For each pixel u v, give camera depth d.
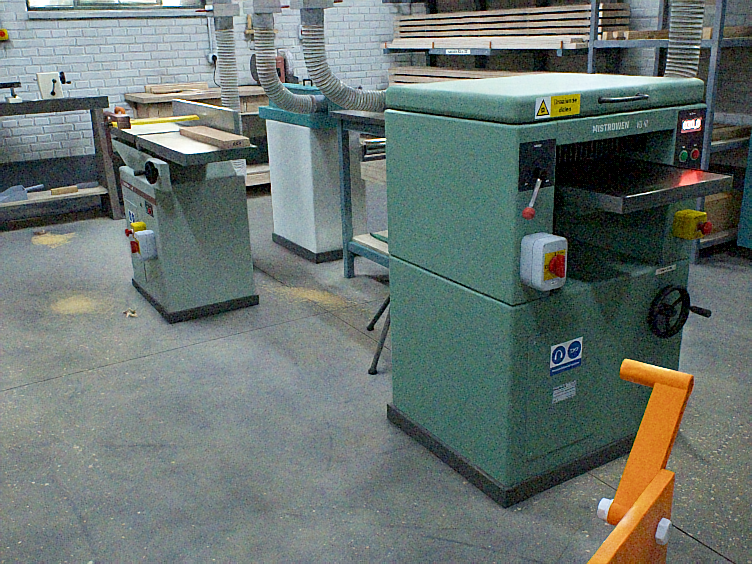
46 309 3.751
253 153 3.070
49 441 2.510
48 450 2.455
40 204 5.727
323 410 2.655
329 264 4.326
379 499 2.140
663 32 4.362
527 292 1.923
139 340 3.326
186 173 3.417
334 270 4.213
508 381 1.981
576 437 2.176
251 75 6.349
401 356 2.445
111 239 5.026
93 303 3.814
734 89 4.400
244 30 6.217
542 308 1.968
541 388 2.040
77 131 5.738
